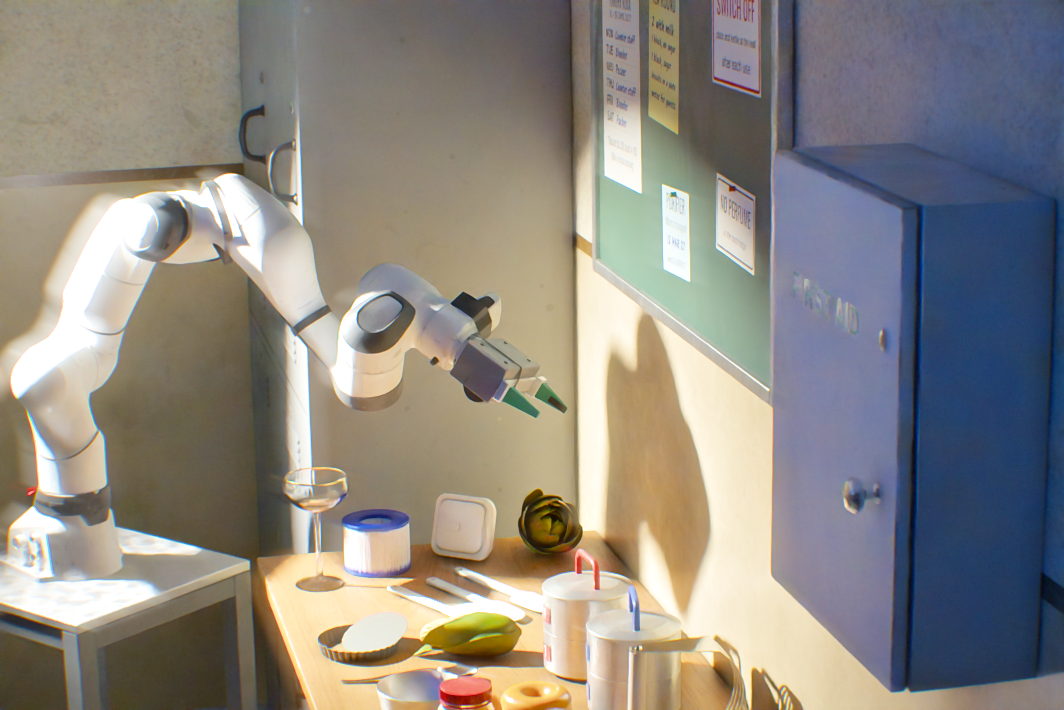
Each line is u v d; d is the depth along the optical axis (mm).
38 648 4844
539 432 4019
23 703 4862
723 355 3098
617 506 3792
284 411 4255
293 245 3500
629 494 3713
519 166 3910
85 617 3596
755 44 2900
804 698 2931
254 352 4720
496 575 3711
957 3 2323
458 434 3986
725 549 3225
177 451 4823
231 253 3528
